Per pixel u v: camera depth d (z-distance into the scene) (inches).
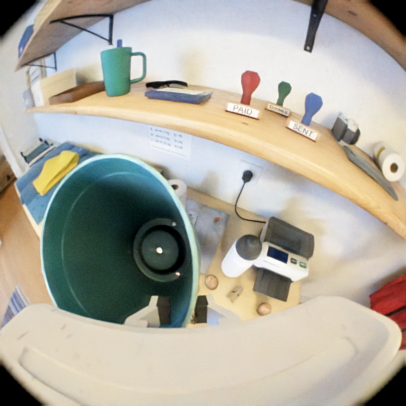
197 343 1.99
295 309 2.63
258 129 7.17
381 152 8.11
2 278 24.34
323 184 6.08
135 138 25.52
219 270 18.74
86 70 17.79
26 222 48.27
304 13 4.95
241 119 7.86
